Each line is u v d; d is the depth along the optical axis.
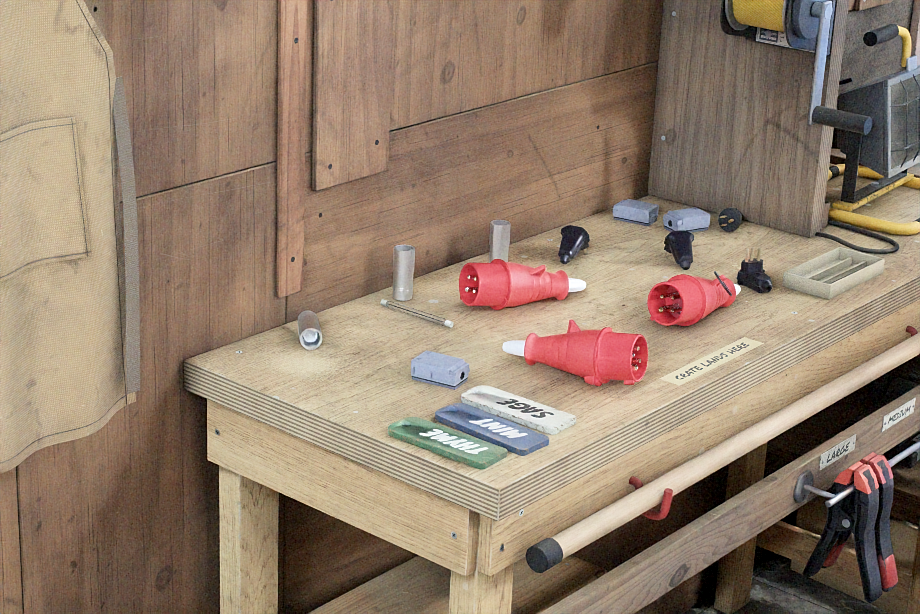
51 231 1.918
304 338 2.278
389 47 2.359
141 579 2.276
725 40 2.785
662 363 2.282
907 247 2.756
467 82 2.518
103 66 1.907
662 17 2.848
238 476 2.264
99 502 2.185
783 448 3.460
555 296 2.475
